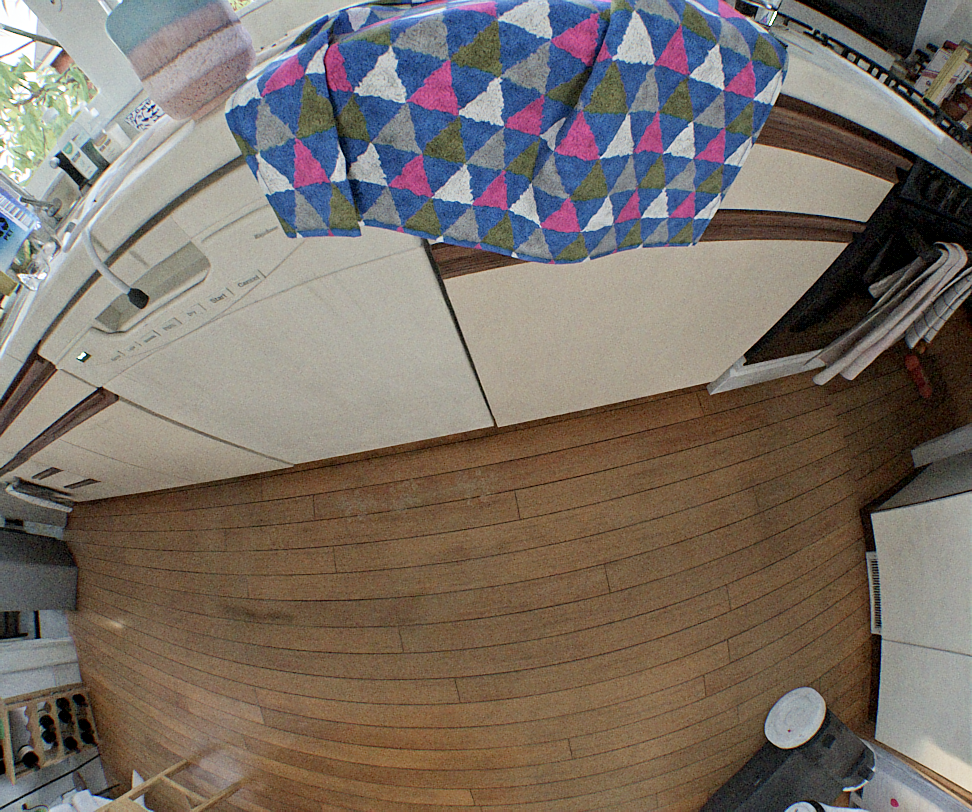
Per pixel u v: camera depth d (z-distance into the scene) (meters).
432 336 0.442
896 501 0.604
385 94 0.140
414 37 0.112
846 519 0.769
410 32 0.109
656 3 0.096
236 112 0.114
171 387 0.382
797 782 0.355
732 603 0.752
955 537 0.321
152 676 0.704
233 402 0.476
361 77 0.126
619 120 0.162
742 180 0.249
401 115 0.156
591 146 0.176
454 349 0.485
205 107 0.115
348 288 0.323
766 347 0.633
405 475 0.961
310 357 0.421
